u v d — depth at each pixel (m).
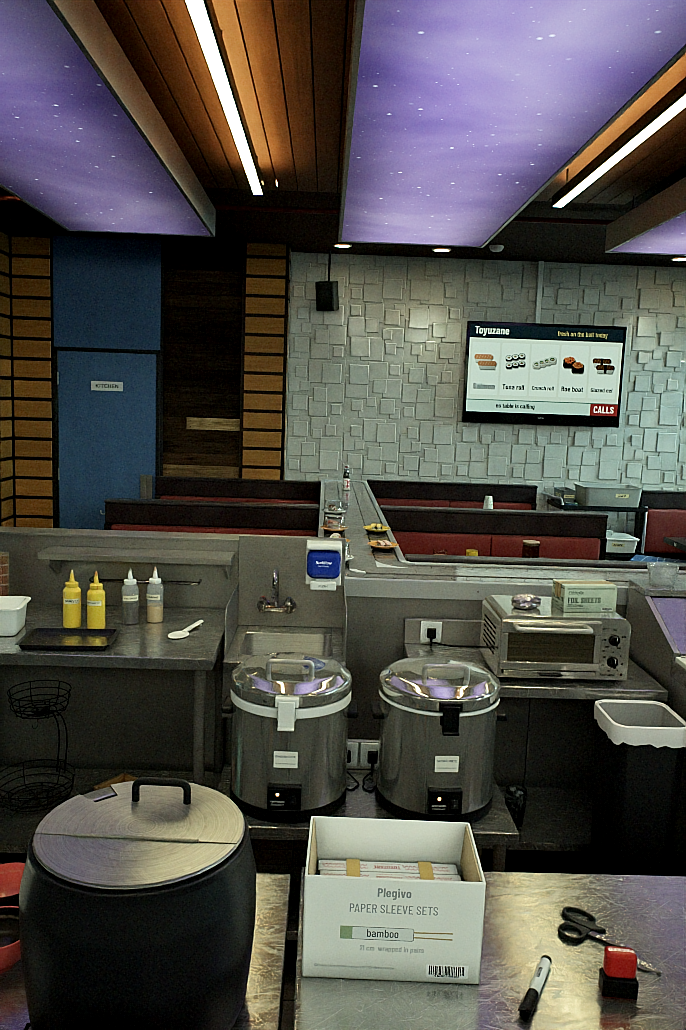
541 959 1.295
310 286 7.165
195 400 6.955
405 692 2.450
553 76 2.398
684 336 7.270
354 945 1.250
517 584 3.310
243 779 2.493
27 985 1.131
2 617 2.802
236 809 1.264
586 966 1.305
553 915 1.433
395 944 1.248
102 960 1.052
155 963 1.063
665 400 7.344
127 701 3.348
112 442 6.983
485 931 1.383
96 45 2.400
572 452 7.391
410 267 7.157
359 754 2.827
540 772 3.430
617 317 7.249
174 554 3.171
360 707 3.380
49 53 2.362
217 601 3.299
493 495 7.282
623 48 2.195
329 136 3.906
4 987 1.256
